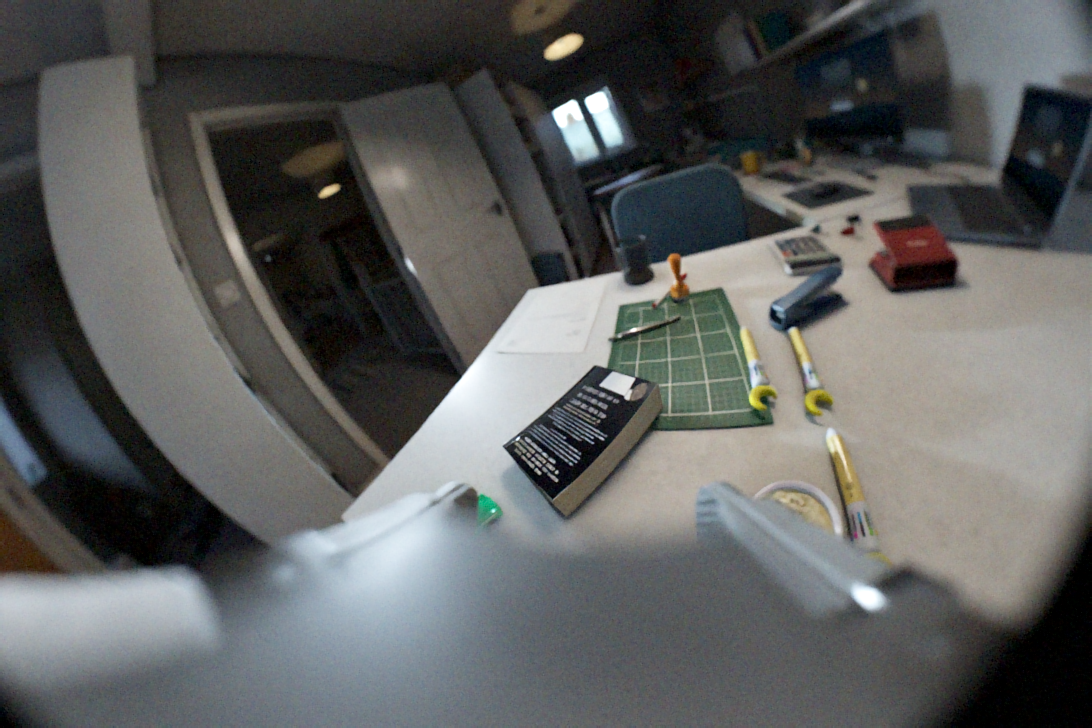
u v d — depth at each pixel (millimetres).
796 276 267
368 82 1481
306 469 500
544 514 192
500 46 1975
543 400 364
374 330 3604
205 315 615
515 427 334
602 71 2692
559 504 173
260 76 886
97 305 214
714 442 171
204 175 678
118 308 255
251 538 653
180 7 363
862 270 169
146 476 673
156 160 520
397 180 1411
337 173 3363
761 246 391
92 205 215
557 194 2176
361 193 3993
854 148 414
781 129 899
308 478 493
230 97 768
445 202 1547
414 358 2323
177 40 469
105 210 244
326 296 4966
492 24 1591
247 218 2499
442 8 1235
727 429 173
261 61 884
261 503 369
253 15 639
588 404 266
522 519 194
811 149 568
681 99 2351
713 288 381
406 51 1561
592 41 2312
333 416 911
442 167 1545
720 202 504
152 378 286
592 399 270
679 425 212
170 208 570
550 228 1880
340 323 5304
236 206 2299
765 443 133
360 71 1435
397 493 273
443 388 1686
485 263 1675
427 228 1499
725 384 218
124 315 264
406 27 1295
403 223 1426
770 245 367
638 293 511
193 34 506
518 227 2012
